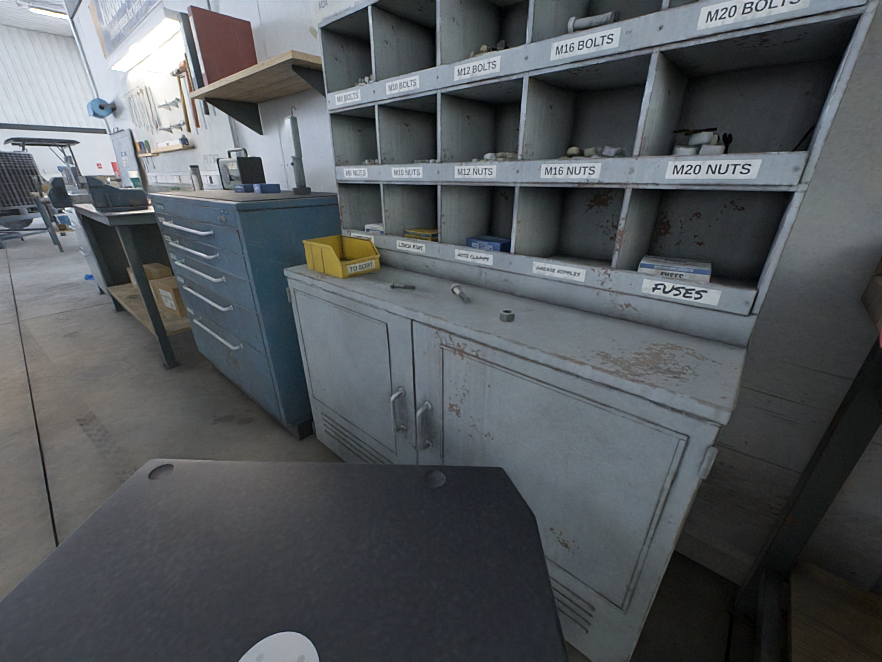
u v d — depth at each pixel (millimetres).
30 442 1603
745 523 980
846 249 703
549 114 802
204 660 414
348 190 1246
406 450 1019
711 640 905
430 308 808
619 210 893
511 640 429
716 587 1019
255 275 1237
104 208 1901
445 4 790
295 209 1279
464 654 417
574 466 650
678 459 521
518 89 820
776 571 862
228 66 1672
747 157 538
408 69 1030
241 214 1153
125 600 474
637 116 809
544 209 904
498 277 903
